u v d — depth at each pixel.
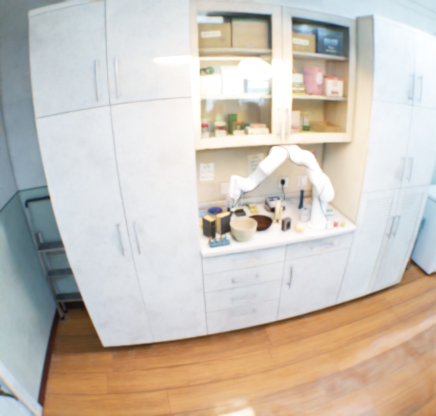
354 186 1.929
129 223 1.577
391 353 1.836
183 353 2.030
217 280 1.884
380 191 1.890
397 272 2.383
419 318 2.100
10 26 1.334
